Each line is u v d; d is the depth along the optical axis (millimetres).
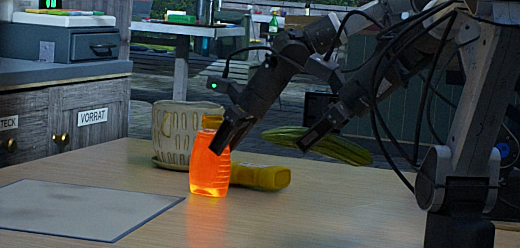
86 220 1768
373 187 2270
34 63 2744
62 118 2726
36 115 2607
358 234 1820
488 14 1390
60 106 2703
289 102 11318
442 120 7923
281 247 1691
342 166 2512
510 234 1906
